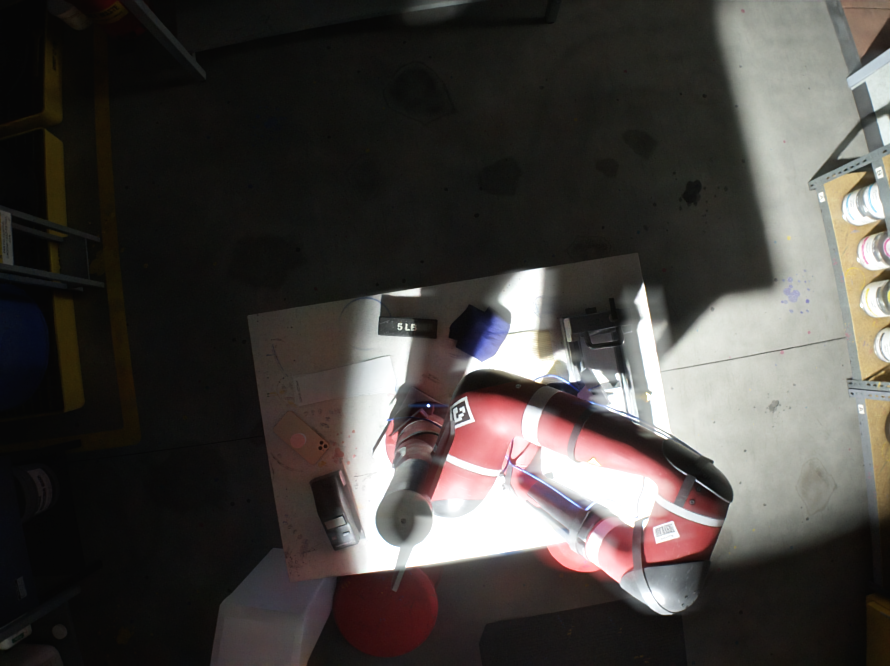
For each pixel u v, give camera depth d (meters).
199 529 2.187
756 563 2.165
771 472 2.188
